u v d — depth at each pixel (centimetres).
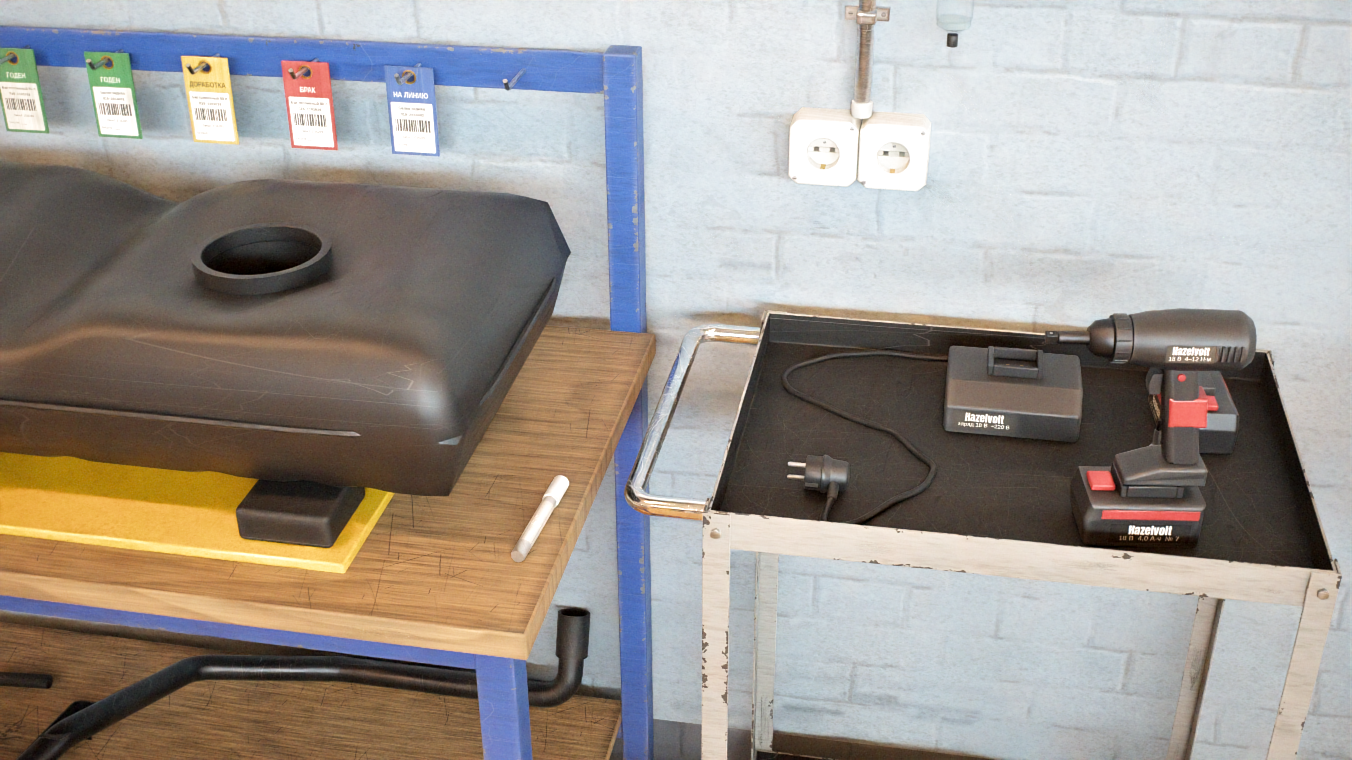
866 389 183.3
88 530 156.4
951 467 168.1
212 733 225.5
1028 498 162.6
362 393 144.6
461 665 149.7
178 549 154.2
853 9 179.3
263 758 220.9
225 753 221.8
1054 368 175.6
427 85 183.7
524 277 166.9
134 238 172.7
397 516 160.5
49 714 229.2
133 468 166.8
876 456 170.2
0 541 156.9
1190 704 209.1
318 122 188.7
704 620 160.0
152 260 163.3
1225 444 168.7
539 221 173.8
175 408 148.6
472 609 146.7
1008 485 164.9
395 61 187.1
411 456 146.4
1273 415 175.7
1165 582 148.0
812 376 186.2
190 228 169.6
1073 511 158.8
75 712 227.7
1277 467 167.5
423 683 231.2
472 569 152.3
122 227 176.5
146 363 148.0
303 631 148.1
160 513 159.1
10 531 157.4
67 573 152.0
